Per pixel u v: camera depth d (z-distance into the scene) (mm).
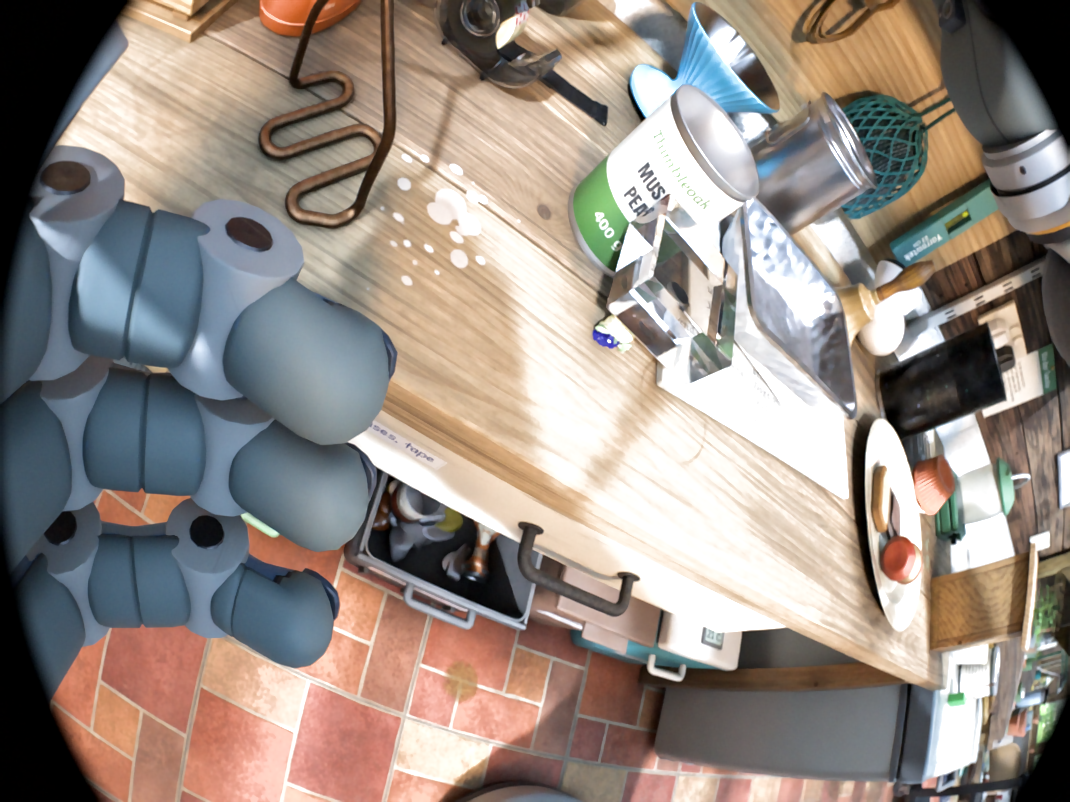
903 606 514
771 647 1132
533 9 385
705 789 1402
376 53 274
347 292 233
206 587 96
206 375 76
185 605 94
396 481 1018
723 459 367
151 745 632
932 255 581
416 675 1026
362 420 87
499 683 1130
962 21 136
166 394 82
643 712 1341
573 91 376
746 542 362
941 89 390
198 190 192
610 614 437
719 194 264
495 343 276
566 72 382
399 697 989
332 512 101
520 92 341
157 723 658
